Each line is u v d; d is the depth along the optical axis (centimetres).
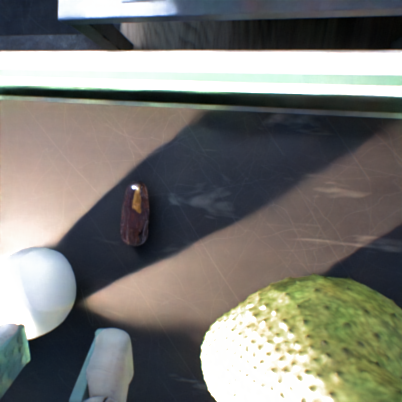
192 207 29.6
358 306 19.3
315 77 22.2
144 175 30.5
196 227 29.7
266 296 22.8
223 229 29.0
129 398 34.7
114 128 30.7
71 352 36.1
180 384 32.6
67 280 29.5
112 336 11.7
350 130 25.0
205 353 26.0
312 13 47.2
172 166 29.6
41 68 28.3
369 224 25.6
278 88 23.0
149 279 31.9
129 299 32.9
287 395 18.0
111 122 30.7
